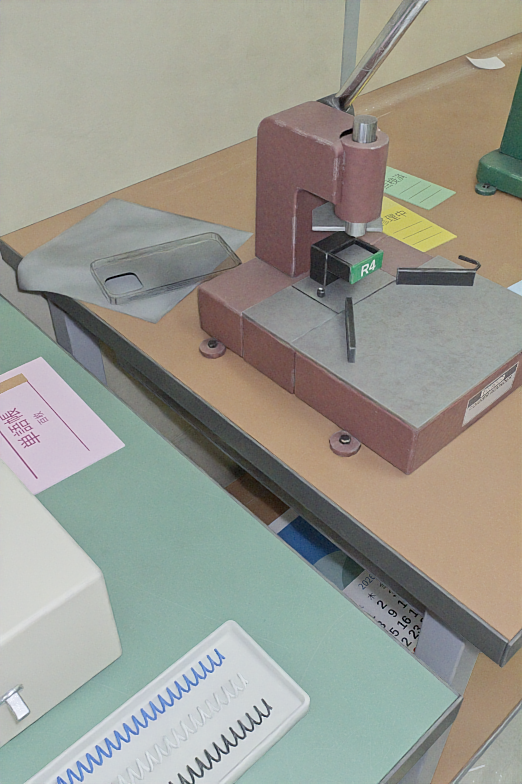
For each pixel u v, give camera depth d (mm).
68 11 803
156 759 434
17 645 396
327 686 470
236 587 523
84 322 788
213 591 521
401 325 644
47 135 858
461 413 599
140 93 914
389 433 582
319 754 439
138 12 859
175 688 466
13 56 787
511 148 939
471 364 605
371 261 659
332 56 1106
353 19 1095
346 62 1130
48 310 984
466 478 595
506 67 1266
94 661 456
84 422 643
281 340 635
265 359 668
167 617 506
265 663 474
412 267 682
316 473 600
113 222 893
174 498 583
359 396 589
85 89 862
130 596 519
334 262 661
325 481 594
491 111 1130
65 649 428
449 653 607
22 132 836
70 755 431
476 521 564
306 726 452
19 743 446
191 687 466
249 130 1067
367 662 481
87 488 591
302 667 479
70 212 915
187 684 458
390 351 618
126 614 508
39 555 424
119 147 933
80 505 578
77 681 454
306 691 468
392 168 991
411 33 1201
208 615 507
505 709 1105
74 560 422
